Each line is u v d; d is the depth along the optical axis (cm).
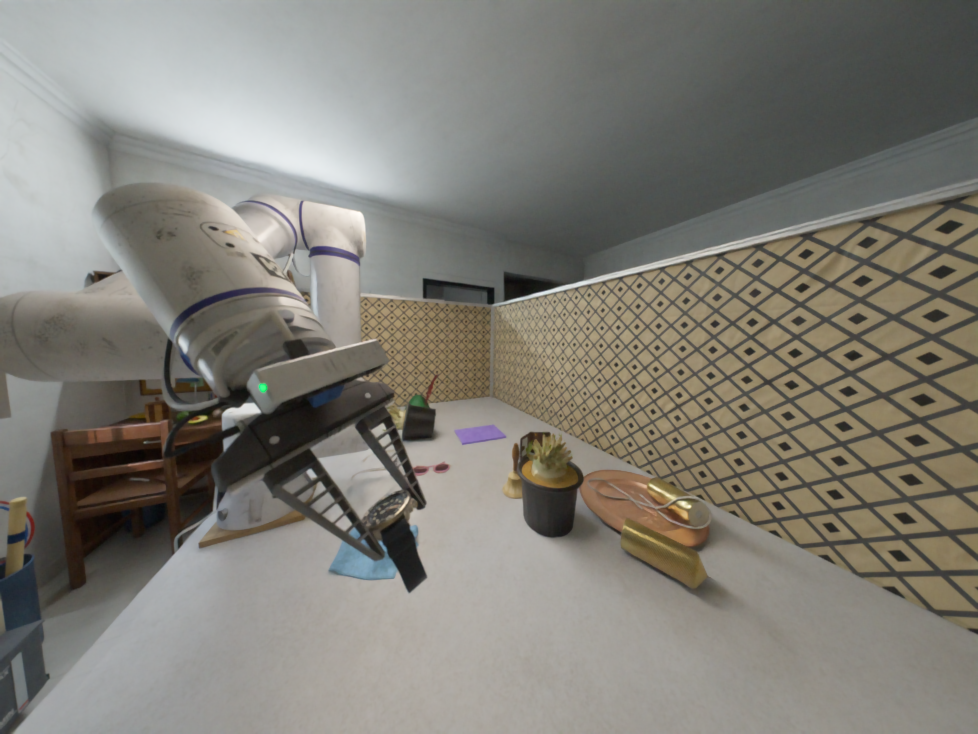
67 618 114.9
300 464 18.4
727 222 253.4
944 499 42.7
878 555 48.4
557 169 197.1
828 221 52.0
